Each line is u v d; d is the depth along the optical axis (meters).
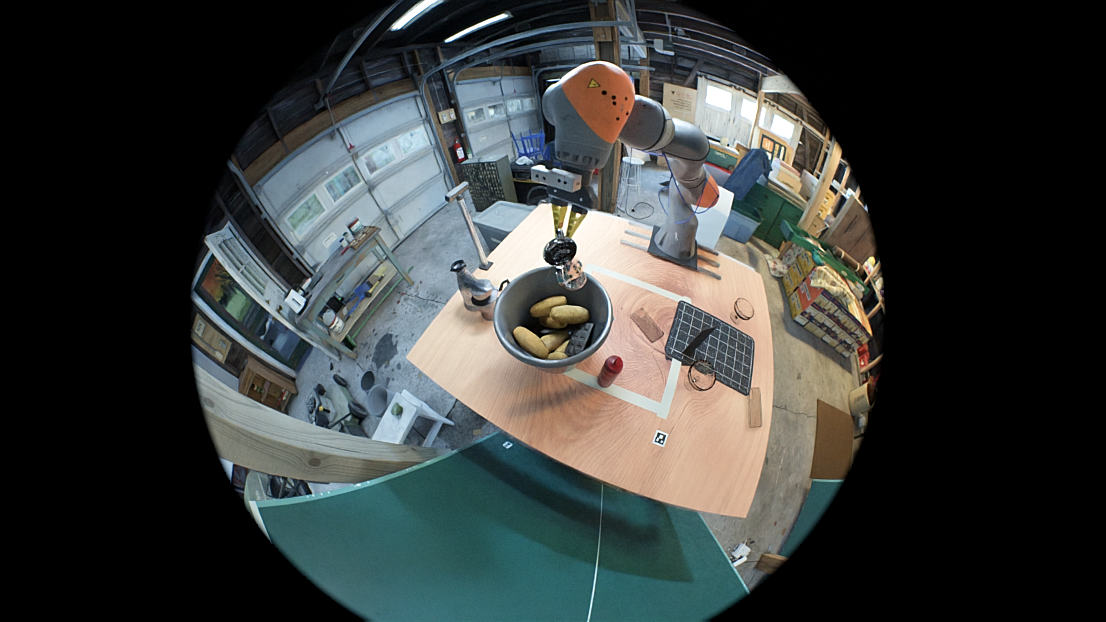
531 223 1.280
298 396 1.581
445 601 0.161
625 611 0.179
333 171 1.450
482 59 1.549
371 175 1.962
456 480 0.665
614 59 0.944
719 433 0.524
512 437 1.292
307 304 1.198
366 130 1.525
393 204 2.489
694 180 0.553
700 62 1.450
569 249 0.431
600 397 0.683
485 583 0.258
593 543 0.514
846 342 0.730
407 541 0.295
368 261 2.496
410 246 2.748
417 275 2.329
